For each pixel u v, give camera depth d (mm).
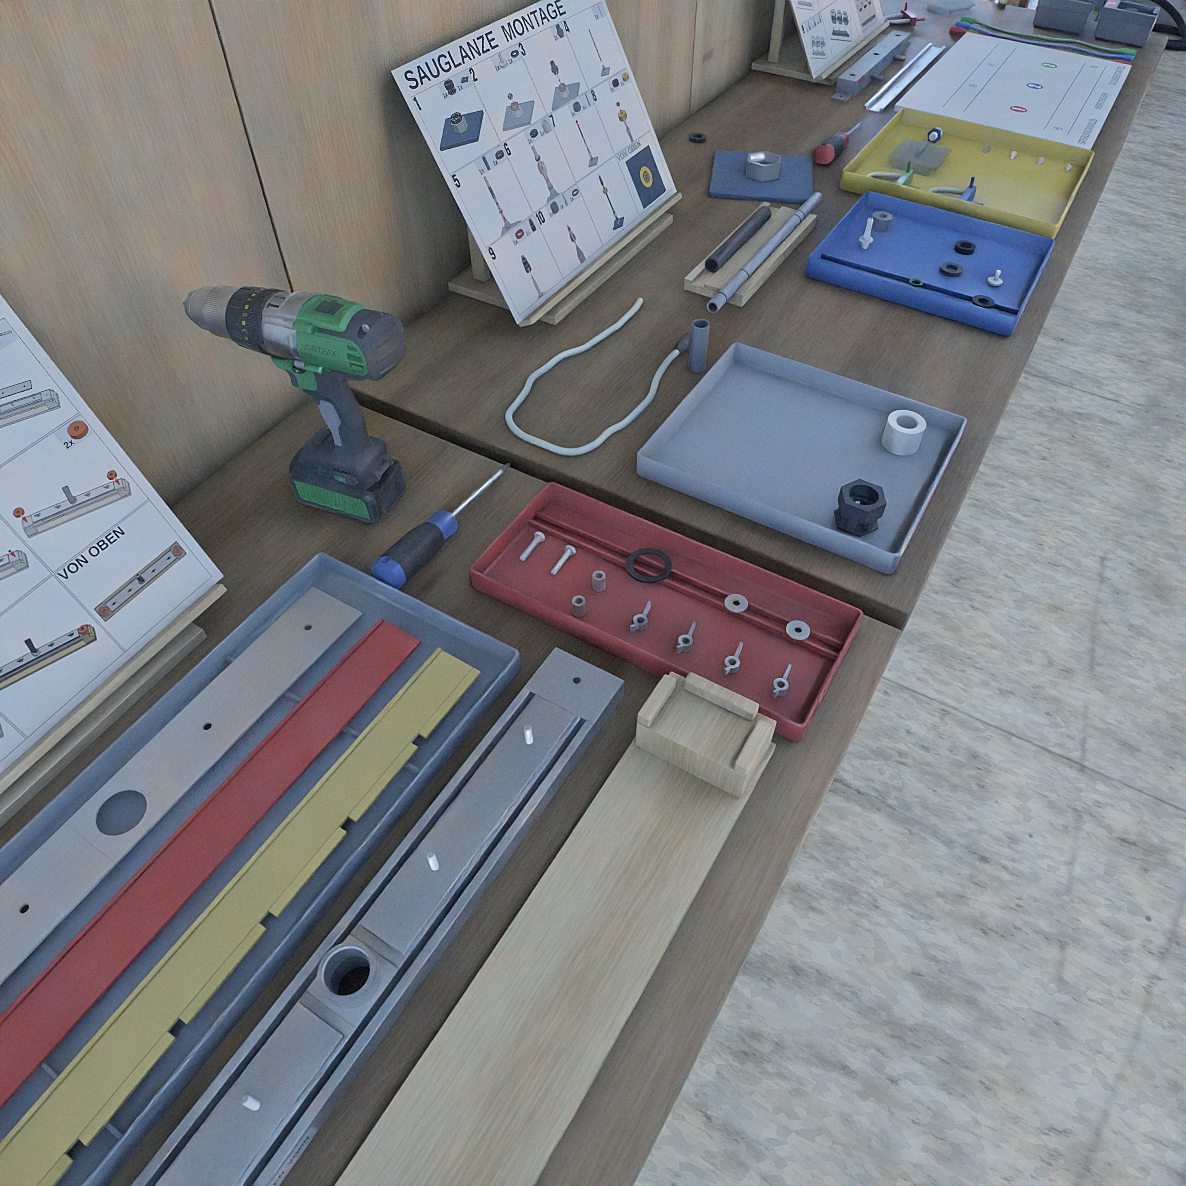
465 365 1034
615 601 791
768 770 683
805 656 749
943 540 844
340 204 934
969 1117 1253
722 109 1543
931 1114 1257
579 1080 530
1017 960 1400
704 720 658
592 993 564
